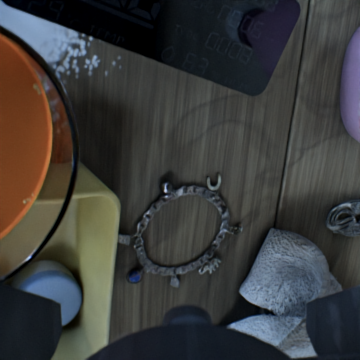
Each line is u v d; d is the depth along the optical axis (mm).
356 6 416
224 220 418
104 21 277
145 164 371
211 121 386
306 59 409
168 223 397
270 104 407
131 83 347
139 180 373
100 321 339
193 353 96
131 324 411
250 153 412
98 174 356
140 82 350
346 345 175
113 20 279
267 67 336
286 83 407
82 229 348
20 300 165
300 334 399
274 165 428
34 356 172
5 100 176
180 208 398
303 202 457
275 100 408
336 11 408
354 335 170
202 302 440
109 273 323
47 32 309
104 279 329
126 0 279
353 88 420
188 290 428
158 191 384
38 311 178
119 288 394
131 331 414
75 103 333
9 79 175
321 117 436
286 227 457
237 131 400
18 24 299
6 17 294
